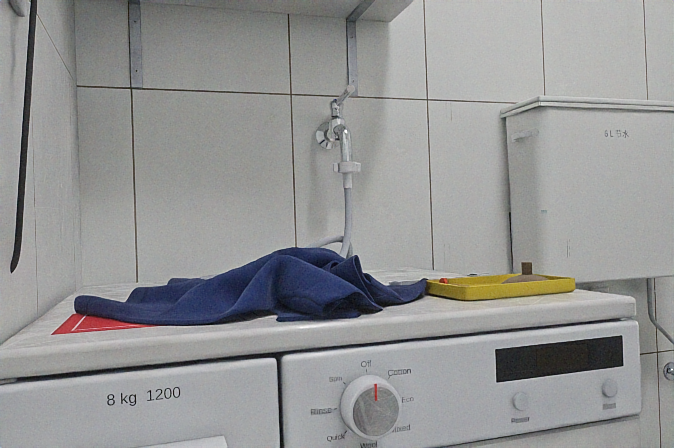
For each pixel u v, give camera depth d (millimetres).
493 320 536
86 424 428
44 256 676
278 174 1113
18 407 414
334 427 485
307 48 1135
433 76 1217
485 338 532
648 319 1377
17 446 414
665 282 1395
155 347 445
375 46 1178
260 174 1102
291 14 1126
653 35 1398
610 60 1358
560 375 554
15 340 455
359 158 1163
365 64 1171
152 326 499
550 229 1140
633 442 584
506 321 540
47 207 704
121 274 1024
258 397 466
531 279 642
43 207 679
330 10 1111
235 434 460
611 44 1359
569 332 559
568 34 1323
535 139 1150
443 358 517
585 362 562
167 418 445
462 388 522
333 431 485
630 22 1378
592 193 1170
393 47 1190
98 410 430
